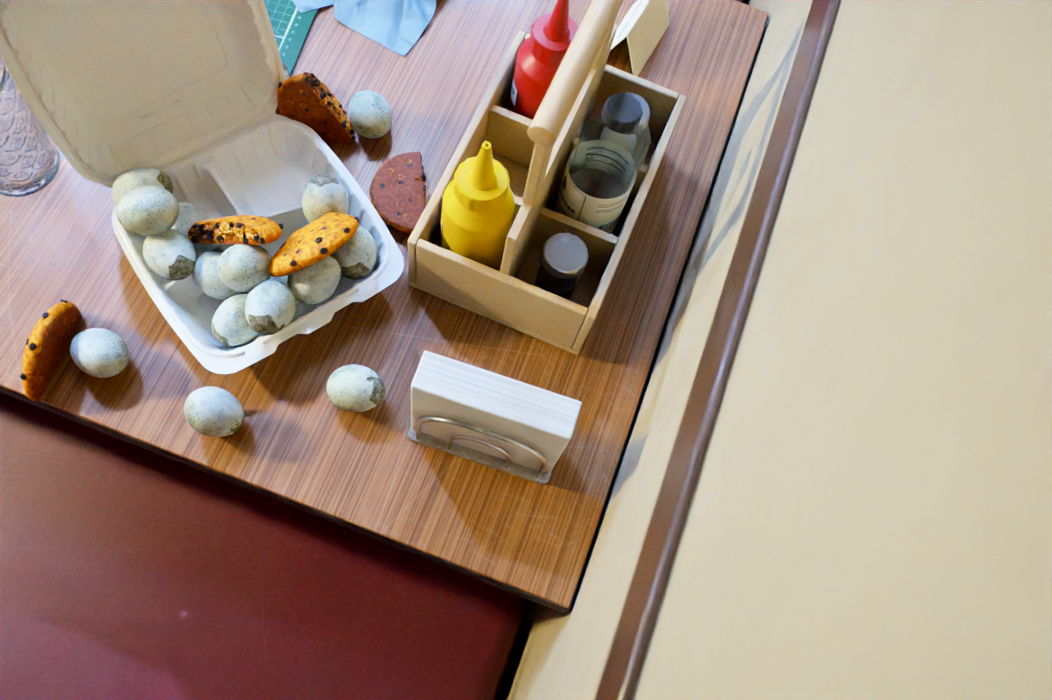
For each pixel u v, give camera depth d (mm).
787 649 264
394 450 776
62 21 710
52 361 759
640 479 658
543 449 715
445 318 825
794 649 259
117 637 954
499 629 997
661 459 603
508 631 1000
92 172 781
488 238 742
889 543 226
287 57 908
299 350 800
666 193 898
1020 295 208
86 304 796
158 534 996
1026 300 205
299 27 923
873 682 207
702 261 782
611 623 554
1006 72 268
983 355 215
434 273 789
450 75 924
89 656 945
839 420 295
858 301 322
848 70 490
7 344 776
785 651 265
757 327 468
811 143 513
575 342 802
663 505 494
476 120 806
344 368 761
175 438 761
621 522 669
